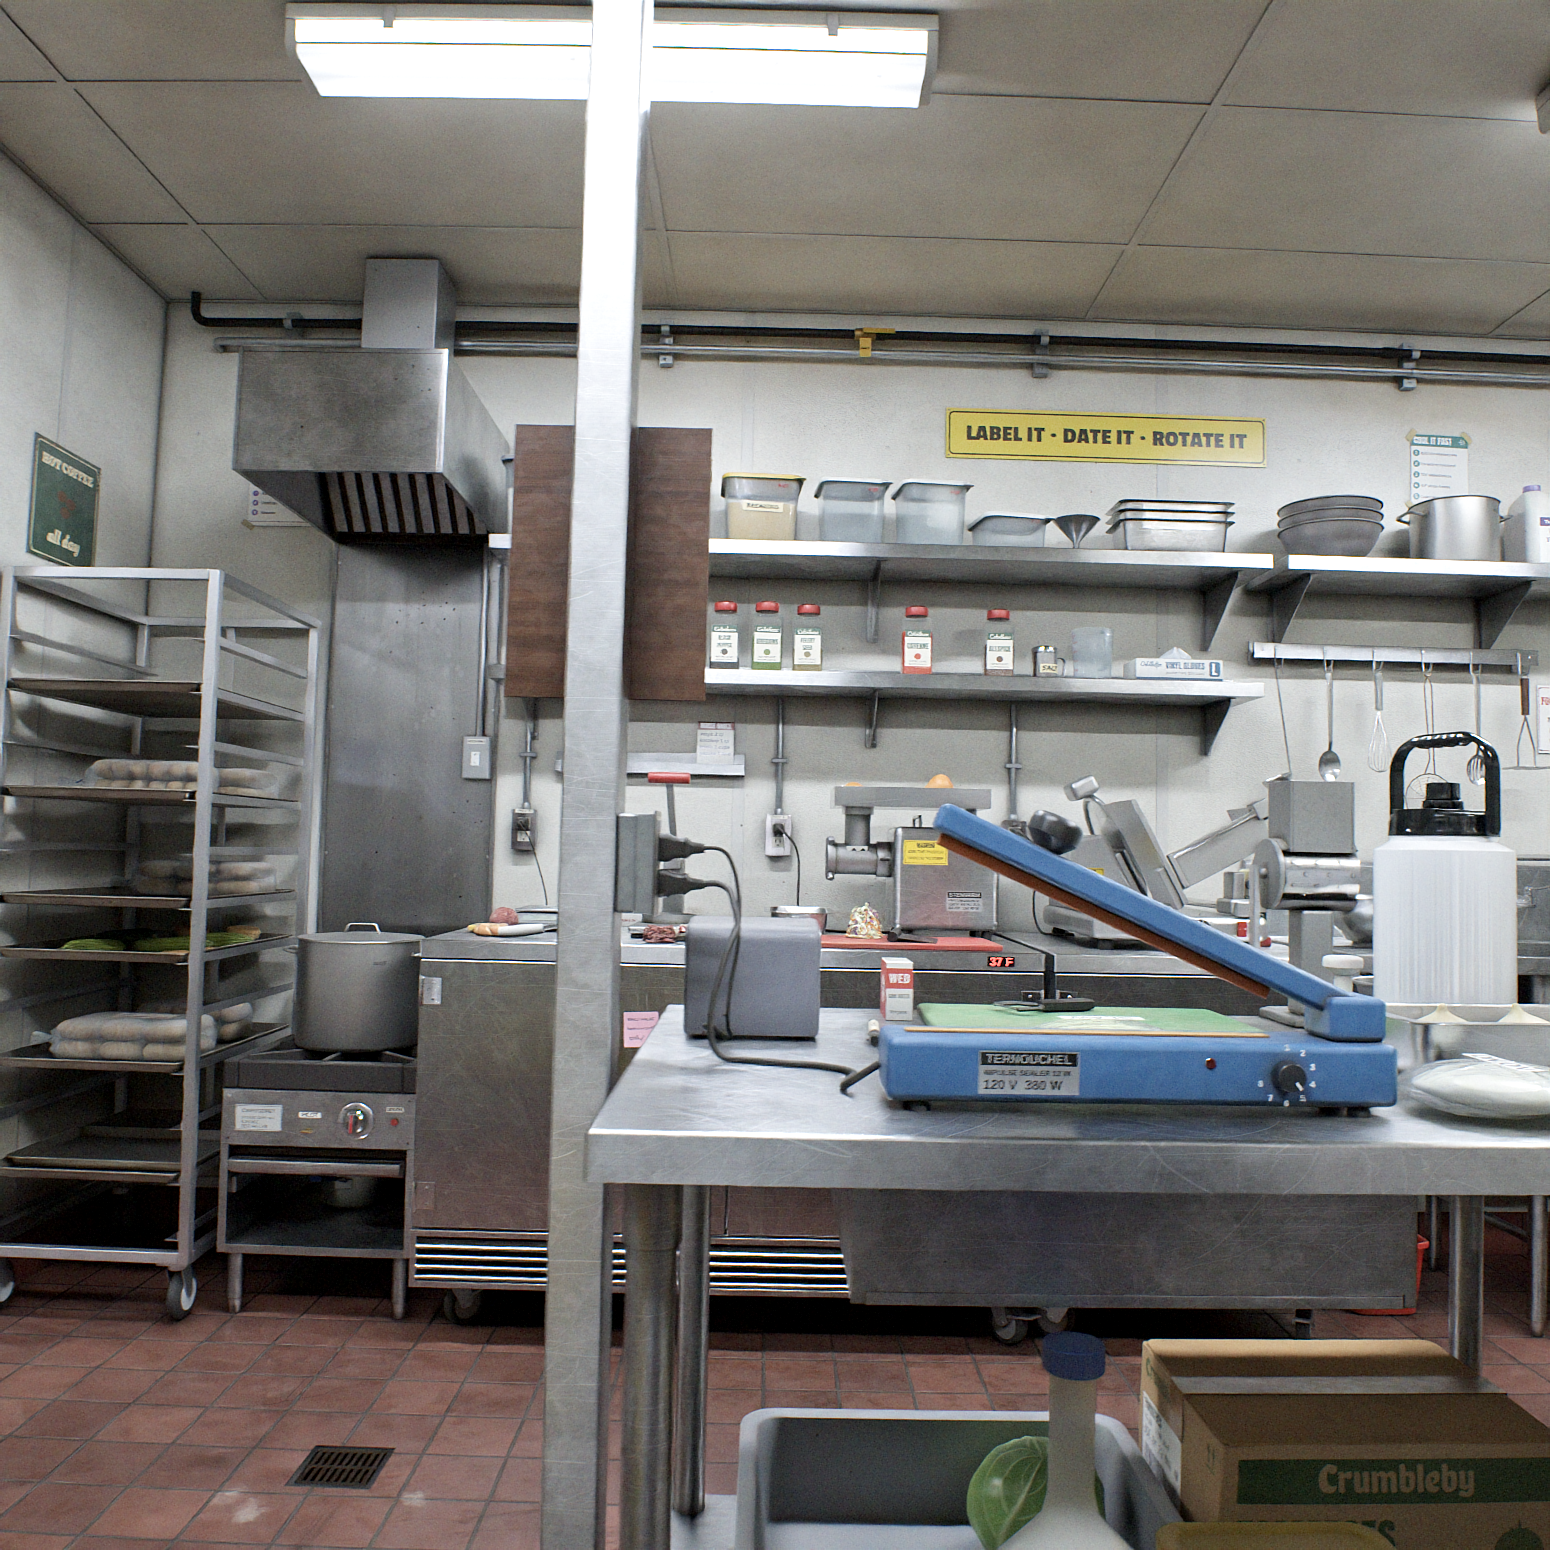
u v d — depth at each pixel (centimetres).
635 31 135.0
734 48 228.6
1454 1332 162.8
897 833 309.7
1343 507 328.4
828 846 315.9
